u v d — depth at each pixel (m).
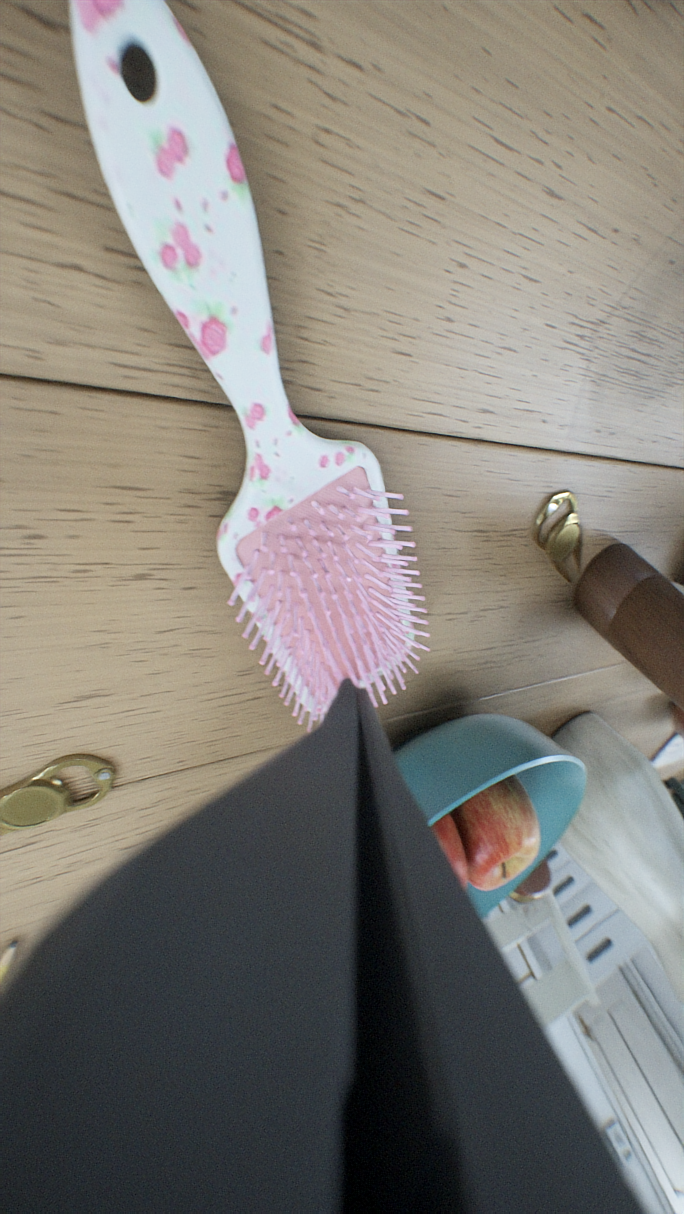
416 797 0.247
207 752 0.255
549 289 0.196
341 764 0.059
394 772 0.068
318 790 0.051
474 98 0.147
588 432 0.256
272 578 0.192
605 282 0.207
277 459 0.166
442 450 0.216
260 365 0.146
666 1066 2.991
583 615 0.342
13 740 0.196
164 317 0.141
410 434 0.205
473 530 0.256
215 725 0.247
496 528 0.265
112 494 0.161
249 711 0.253
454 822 0.306
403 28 0.130
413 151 0.147
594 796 0.426
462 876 0.283
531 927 1.031
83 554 0.167
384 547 0.215
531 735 0.285
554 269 0.192
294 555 0.189
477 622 0.308
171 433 0.159
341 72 0.129
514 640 0.343
